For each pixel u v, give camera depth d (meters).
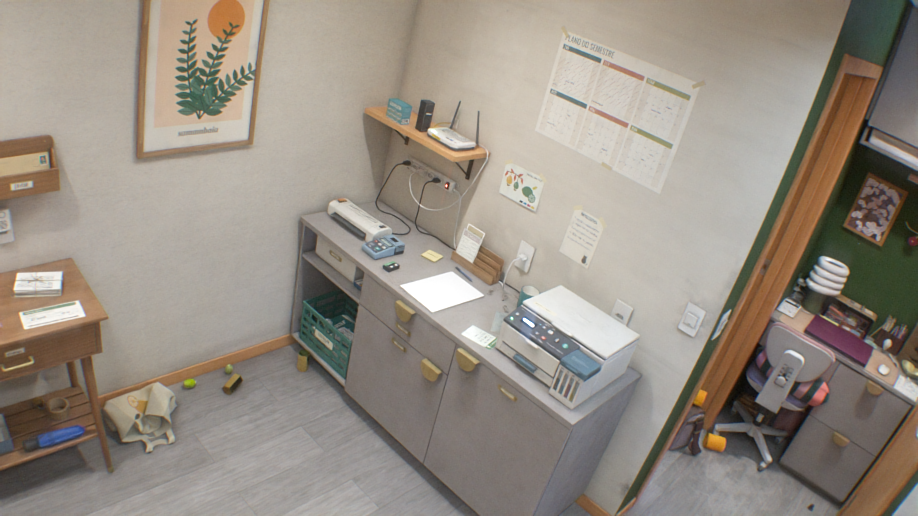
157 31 2.083
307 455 2.748
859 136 2.933
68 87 1.953
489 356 2.376
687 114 2.151
